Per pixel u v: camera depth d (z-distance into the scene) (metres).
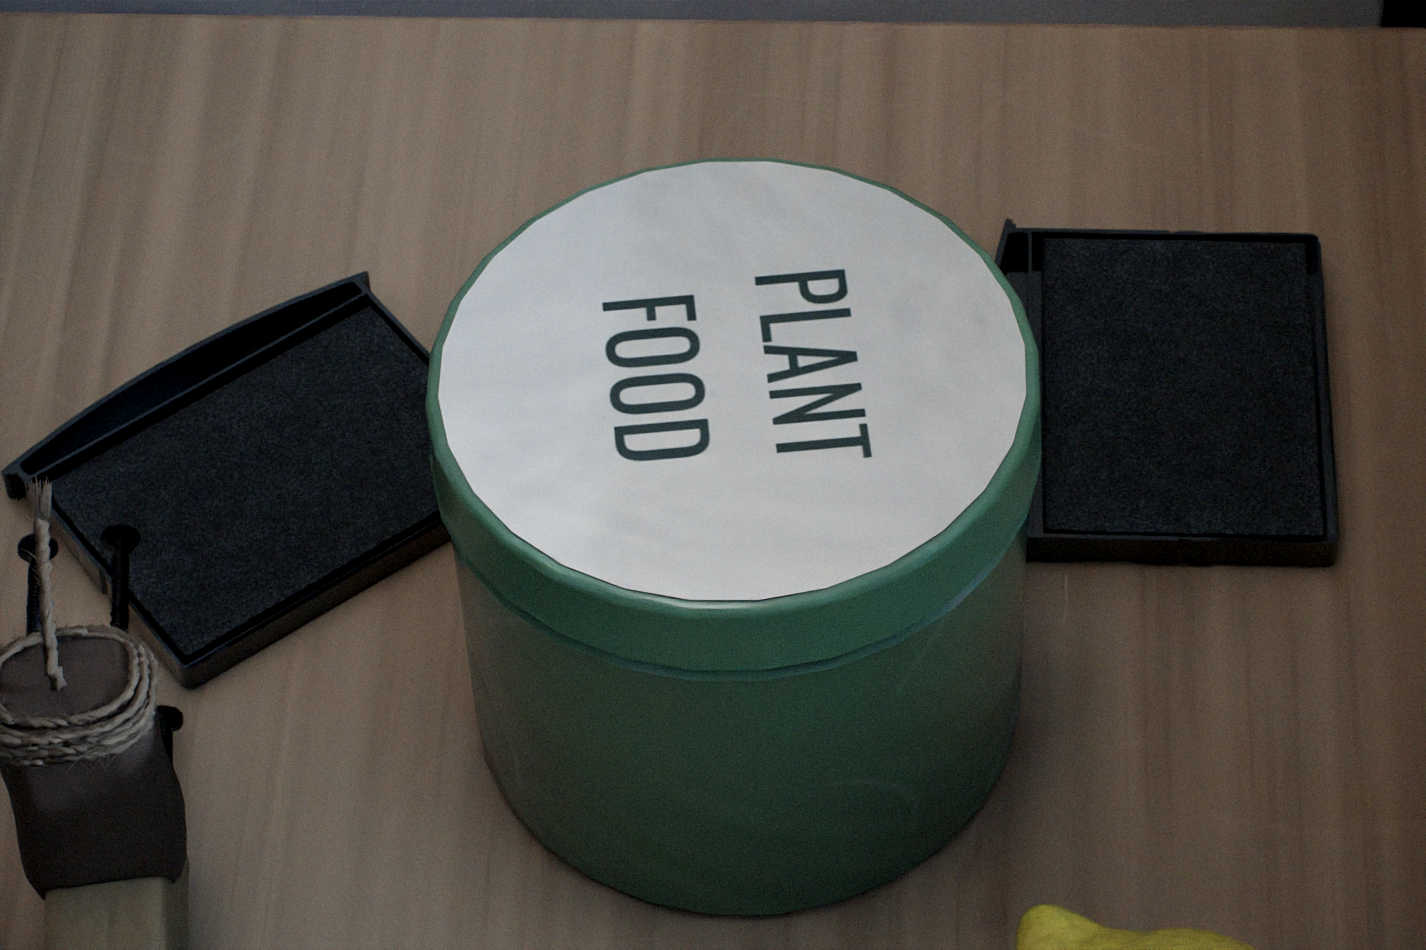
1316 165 0.688
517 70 0.710
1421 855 0.598
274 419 0.653
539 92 0.706
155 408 0.654
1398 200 0.682
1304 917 0.592
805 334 0.567
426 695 0.624
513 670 0.573
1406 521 0.638
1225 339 0.656
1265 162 0.689
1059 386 0.651
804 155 0.694
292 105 0.706
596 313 0.571
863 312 0.569
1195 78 0.702
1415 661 0.621
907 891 0.598
